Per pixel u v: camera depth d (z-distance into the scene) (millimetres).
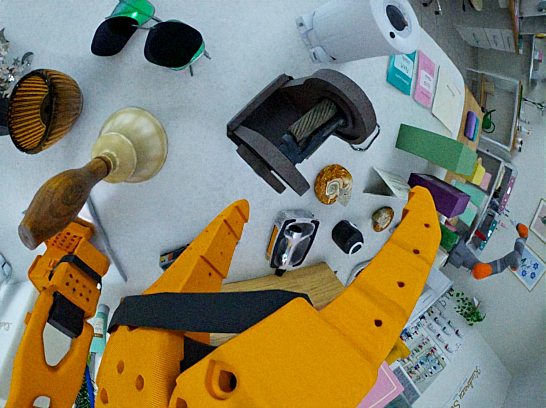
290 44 155
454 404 691
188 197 210
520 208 985
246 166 216
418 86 225
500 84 809
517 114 654
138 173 150
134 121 132
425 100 246
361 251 415
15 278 117
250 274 317
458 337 1432
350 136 150
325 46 145
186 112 162
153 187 187
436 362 1221
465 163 194
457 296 1737
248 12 122
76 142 123
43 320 56
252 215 255
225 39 134
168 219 214
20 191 95
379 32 88
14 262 111
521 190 948
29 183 102
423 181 312
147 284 251
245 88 169
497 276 1296
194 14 107
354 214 333
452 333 1513
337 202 300
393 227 420
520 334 660
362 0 73
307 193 269
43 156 104
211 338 230
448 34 784
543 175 580
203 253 65
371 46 110
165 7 90
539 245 676
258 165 131
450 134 332
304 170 247
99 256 153
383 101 228
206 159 195
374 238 408
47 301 67
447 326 1625
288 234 272
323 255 364
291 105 187
